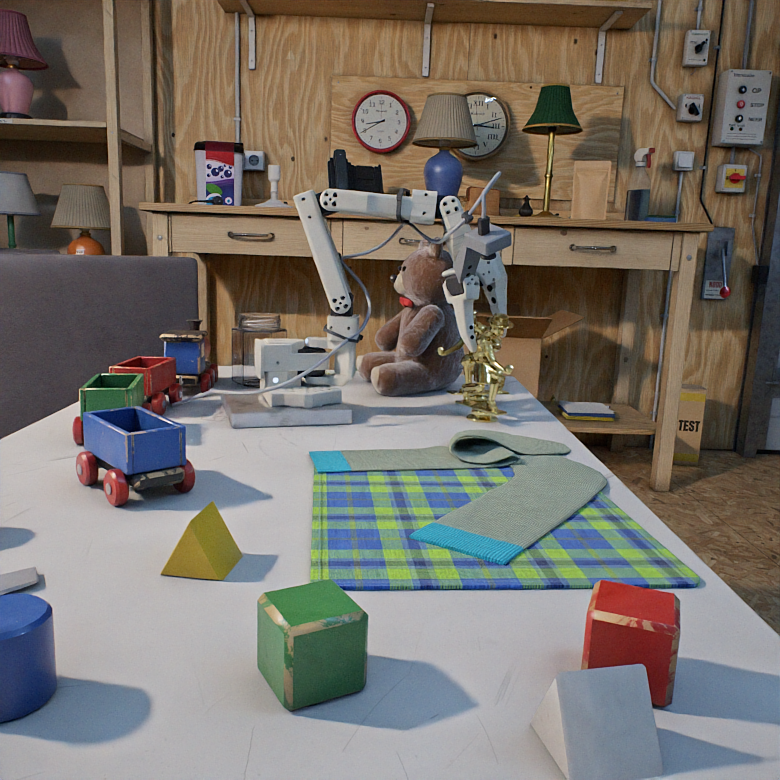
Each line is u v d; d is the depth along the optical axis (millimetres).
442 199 818
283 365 838
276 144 2757
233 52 2693
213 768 275
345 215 2221
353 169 2426
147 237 2776
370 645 365
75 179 2760
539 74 2709
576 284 2861
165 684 327
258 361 843
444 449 717
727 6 2664
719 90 2701
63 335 1674
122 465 539
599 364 2924
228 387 1020
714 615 410
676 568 464
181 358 938
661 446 2396
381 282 2859
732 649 374
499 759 286
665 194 2794
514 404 977
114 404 694
